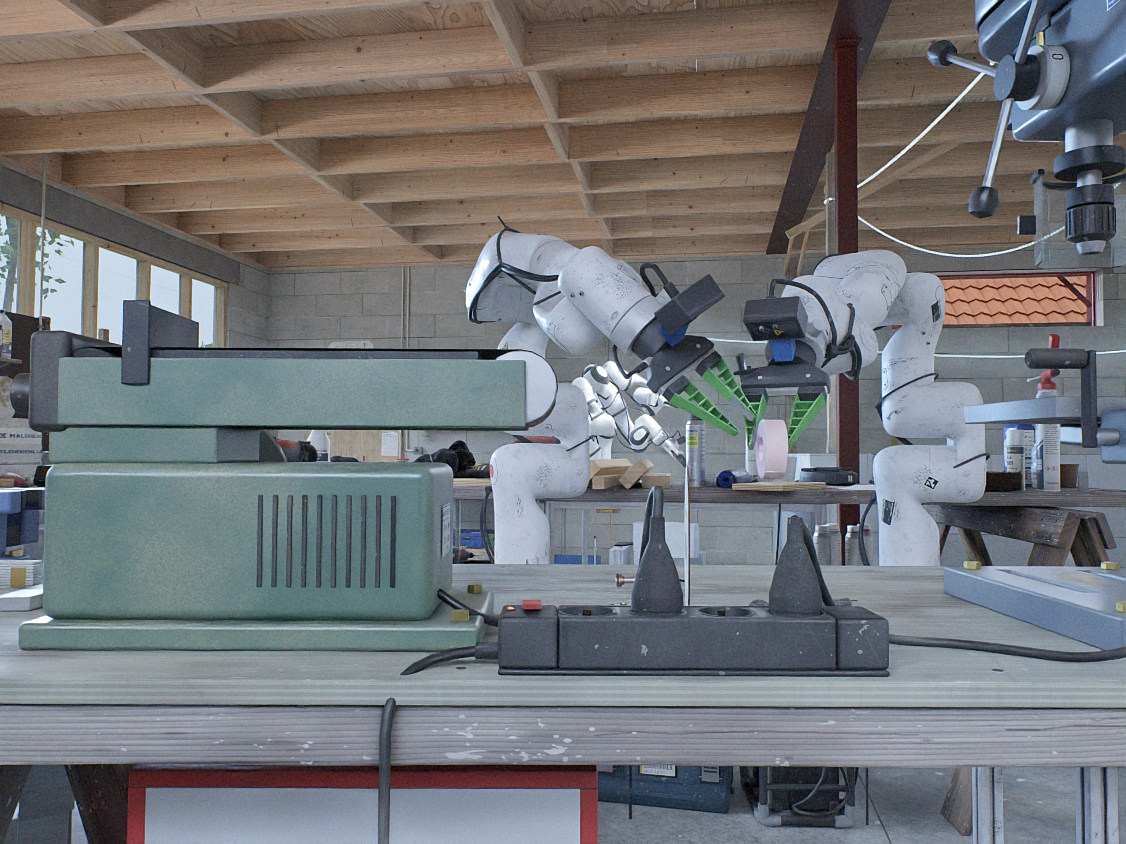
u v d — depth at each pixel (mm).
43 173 5178
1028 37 831
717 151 4895
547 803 792
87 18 3418
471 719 627
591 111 4396
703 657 636
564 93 4423
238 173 5382
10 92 4255
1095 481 4349
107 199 6018
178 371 728
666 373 1047
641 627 636
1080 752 629
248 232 7366
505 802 792
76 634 706
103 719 626
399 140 5214
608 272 1077
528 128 5087
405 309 7785
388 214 6442
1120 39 778
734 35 3676
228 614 718
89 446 731
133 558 718
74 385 727
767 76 4255
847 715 629
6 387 4893
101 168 5543
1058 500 2585
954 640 731
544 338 1535
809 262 7212
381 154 5230
